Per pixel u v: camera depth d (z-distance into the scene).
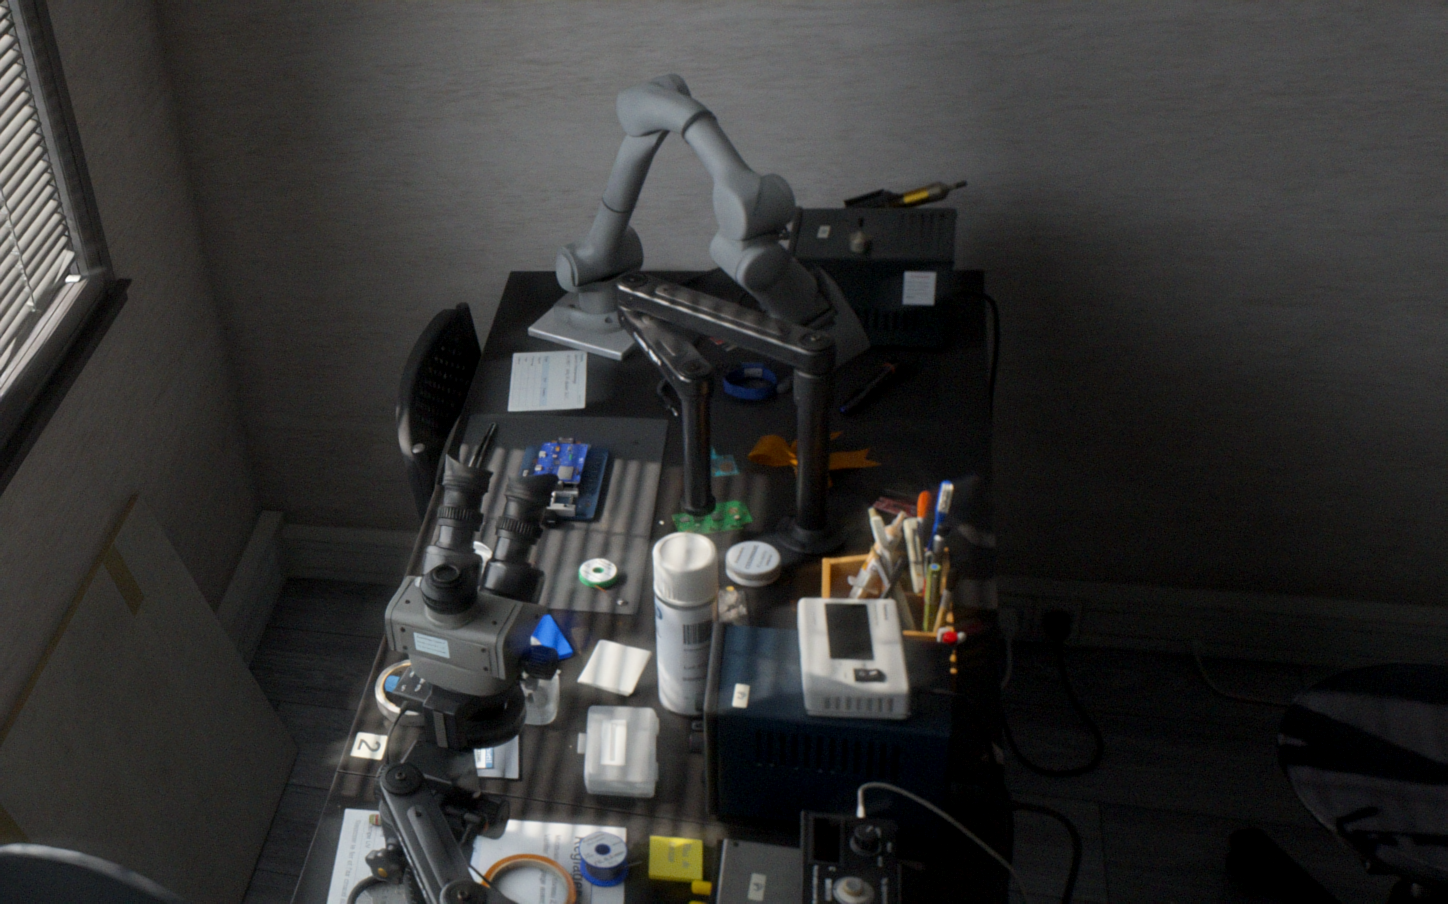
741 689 1.635
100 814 2.437
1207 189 2.240
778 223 1.939
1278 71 2.121
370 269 2.850
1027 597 2.678
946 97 2.302
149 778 2.552
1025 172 2.321
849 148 2.398
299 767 2.895
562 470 2.179
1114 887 2.335
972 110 2.299
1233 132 2.185
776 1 2.315
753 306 2.422
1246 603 2.550
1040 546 2.661
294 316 2.975
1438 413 2.296
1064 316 2.421
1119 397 2.462
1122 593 2.625
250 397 3.130
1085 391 2.477
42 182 2.366
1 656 2.320
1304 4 2.065
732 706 1.621
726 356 2.341
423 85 2.604
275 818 2.815
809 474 1.941
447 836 1.463
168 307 2.813
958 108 2.305
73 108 2.451
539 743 1.850
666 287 2.014
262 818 2.782
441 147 2.657
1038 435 2.549
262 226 2.885
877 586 1.882
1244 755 2.455
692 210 2.552
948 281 2.164
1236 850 2.250
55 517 2.455
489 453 2.291
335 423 3.086
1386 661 2.498
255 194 2.851
